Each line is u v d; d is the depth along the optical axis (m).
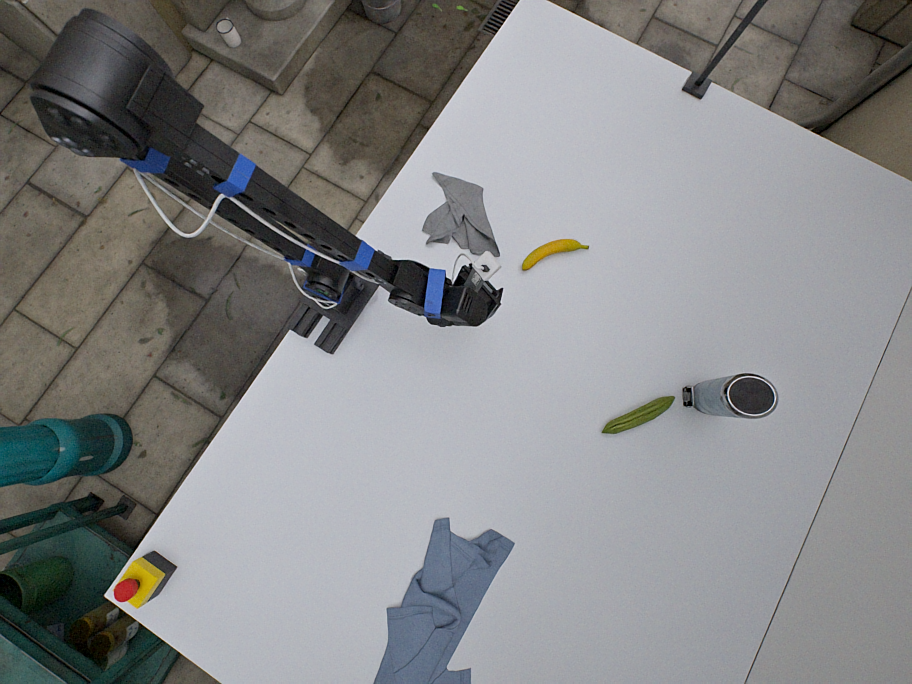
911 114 1.292
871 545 0.674
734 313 0.863
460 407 0.828
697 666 0.742
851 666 0.610
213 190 0.442
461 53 1.974
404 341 0.853
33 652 0.954
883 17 1.910
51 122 0.292
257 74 1.858
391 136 1.891
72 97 0.257
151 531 0.785
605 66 0.975
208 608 0.760
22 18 1.458
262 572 0.771
